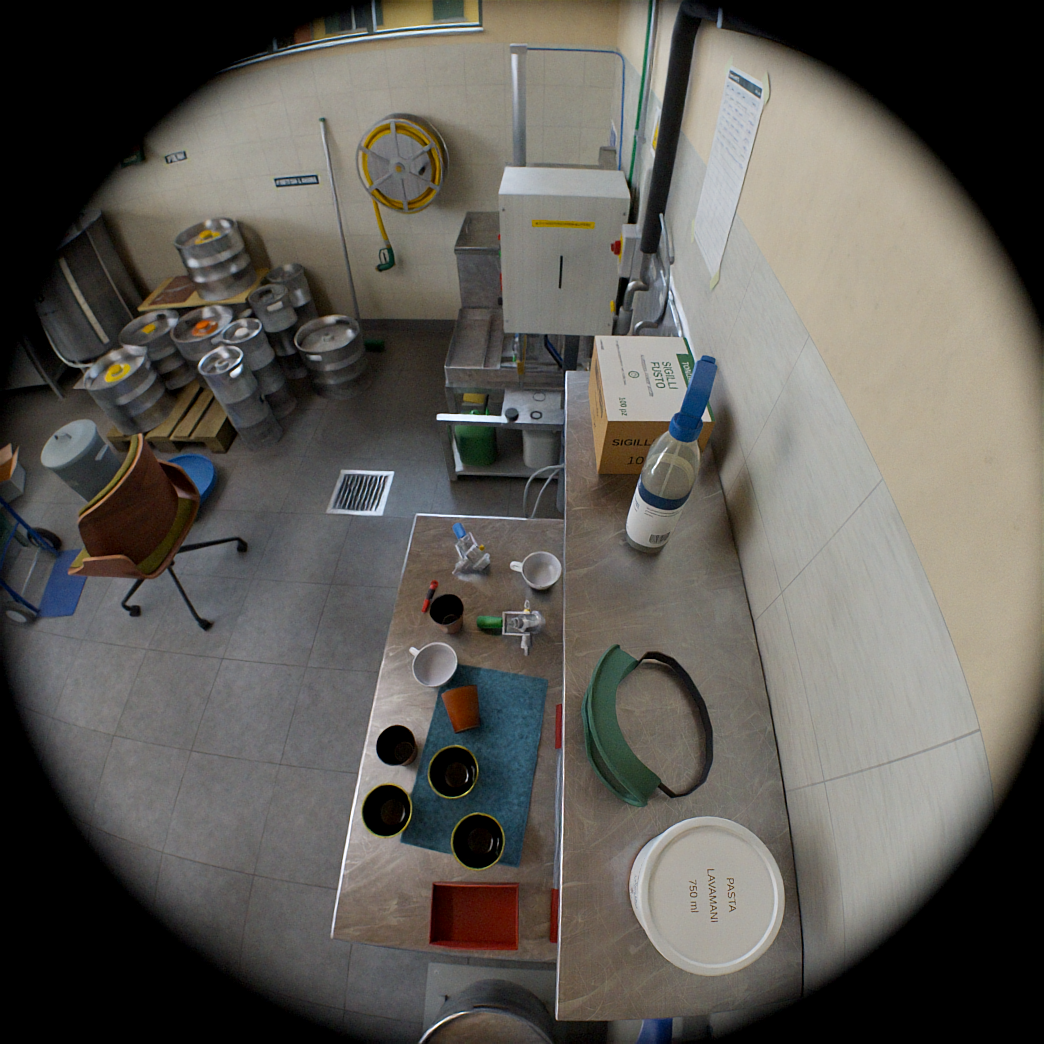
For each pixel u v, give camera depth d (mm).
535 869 866
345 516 2432
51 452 2050
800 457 496
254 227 2767
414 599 1199
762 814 464
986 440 259
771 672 537
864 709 366
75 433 2120
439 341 3317
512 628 1156
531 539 1306
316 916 1452
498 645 1131
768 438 573
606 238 1495
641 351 733
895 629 339
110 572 1632
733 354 690
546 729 1021
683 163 946
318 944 1399
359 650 2022
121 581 2190
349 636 2058
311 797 1681
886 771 330
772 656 537
